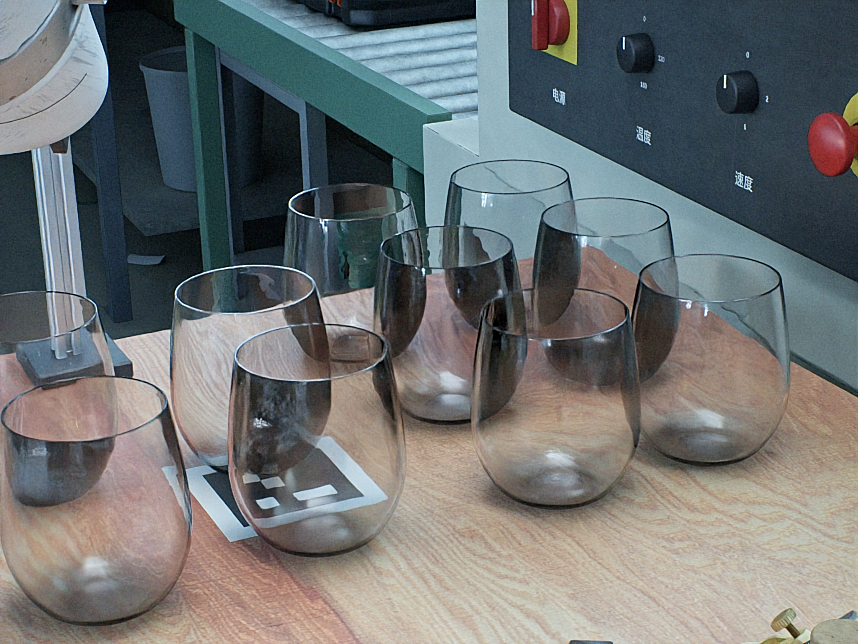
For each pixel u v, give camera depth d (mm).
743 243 1325
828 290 1236
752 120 1258
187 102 3769
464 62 2239
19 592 887
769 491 965
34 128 533
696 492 966
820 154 1123
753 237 1311
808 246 1222
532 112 1574
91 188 4563
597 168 1513
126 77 4877
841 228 1184
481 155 1724
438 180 1909
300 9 2597
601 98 1454
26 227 4280
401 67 2272
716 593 866
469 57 2307
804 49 1187
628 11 1390
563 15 1476
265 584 887
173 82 3758
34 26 476
